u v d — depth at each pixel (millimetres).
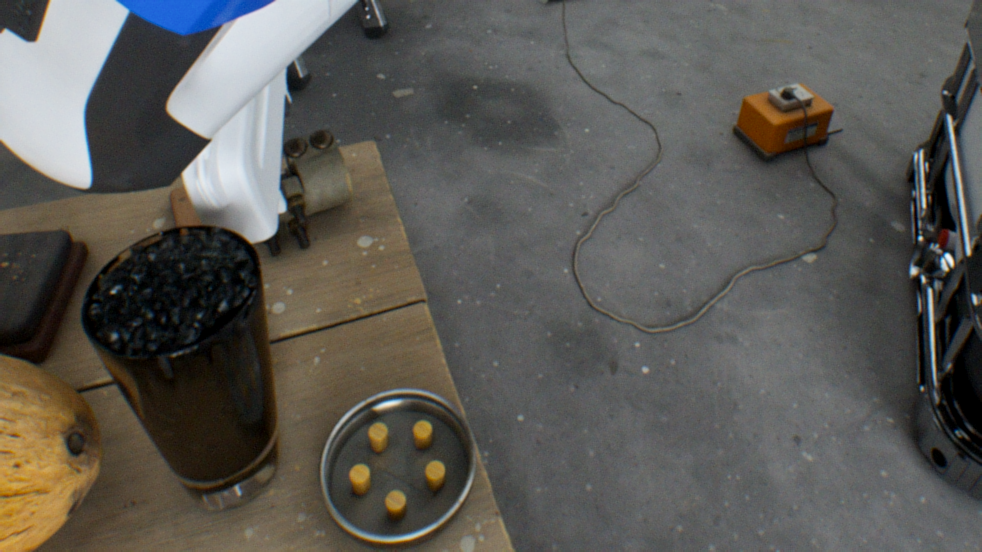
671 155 1942
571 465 1138
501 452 1151
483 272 1516
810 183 1863
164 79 170
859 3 2987
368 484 355
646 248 1614
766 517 1071
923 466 1154
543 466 1133
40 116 198
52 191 1618
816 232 1693
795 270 1575
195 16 135
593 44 2496
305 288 484
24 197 1589
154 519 335
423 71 2254
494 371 1295
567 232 1646
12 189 1608
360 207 563
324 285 488
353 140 1904
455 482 367
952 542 1033
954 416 1143
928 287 1396
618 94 2209
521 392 1258
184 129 226
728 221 1713
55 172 218
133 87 172
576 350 1350
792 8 2891
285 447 379
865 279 1558
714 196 1795
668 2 2861
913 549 1025
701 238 1654
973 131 1467
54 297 435
